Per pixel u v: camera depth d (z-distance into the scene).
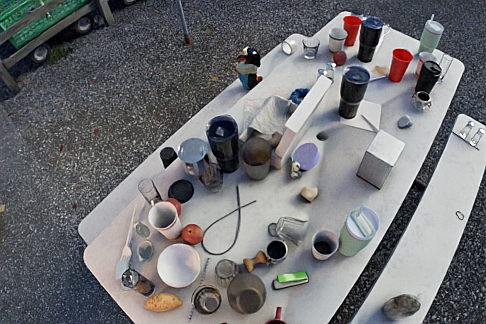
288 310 0.840
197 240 0.933
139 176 1.498
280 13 3.005
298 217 0.999
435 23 1.281
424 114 1.196
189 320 0.840
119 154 2.153
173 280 0.900
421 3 3.071
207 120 1.662
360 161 1.096
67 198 1.983
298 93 1.269
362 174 1.035
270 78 1.370
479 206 1.701
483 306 1.372
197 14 3.115
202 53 2.717
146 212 1.050
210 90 2.434
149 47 2.859
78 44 3.076
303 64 1.409
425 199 1.304
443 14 2.937
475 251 1.550
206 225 1.009
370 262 1.603
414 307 0.908
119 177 2.045
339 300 0.841
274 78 1.368
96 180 2.046
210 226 1.003
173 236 0.948
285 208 1.020
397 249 1.195
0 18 2.682
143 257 0.960
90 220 1.381
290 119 0.906
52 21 2.747
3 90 2.800
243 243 0.966
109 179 2.041
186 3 3.288
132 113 2.372
